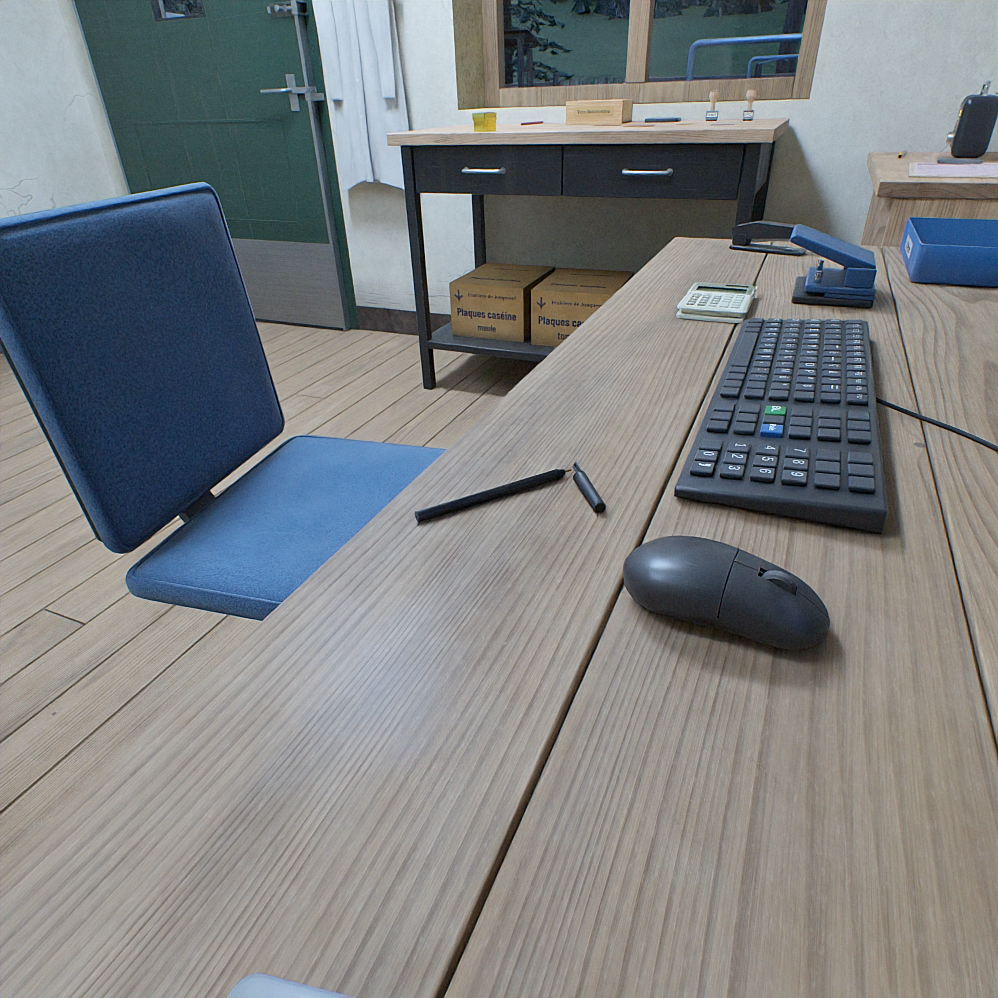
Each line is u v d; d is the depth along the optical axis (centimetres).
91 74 327.4
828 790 28.2
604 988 22.2
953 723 30.9
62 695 132.2
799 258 114.2
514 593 40.0
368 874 25.8
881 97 210.7
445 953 23.3
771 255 116.9
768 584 34.8
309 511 101.1
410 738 31.2
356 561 43.3
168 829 27.6
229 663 35.7
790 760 29.5
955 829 26.6
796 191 232.2
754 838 26.5
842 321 76.9
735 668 34.3
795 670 34.0
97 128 342.1
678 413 61.4
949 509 46.4
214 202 103.9
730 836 26.6
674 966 22.7
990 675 33.4
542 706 32.6
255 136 300.9
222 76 293.0
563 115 250.5
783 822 27.0
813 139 223.0
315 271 323.5
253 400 114.2
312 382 275.2
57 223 79.3
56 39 317.6
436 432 230.5
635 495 49.2
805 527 45.0
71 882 25.9
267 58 280.5
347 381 275.0
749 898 24.6
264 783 29.4
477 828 27.2
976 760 29.2
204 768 30.1
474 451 56.1
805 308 88.7
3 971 23.3
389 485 106.4
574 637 36.6
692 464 49.6
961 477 50.0
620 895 24.8
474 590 40.3
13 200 313.5
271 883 25.6
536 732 31.2
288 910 24.7
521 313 243.2
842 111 216.3
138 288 90.0
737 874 25.3
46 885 25.8
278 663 35.6
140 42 301.2
